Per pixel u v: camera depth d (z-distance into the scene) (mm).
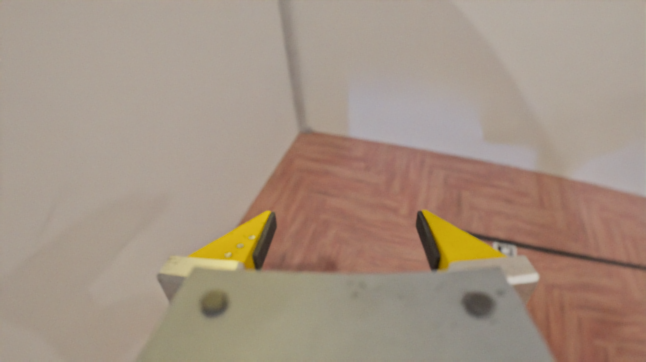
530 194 642
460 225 605
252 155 672
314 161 805
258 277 62
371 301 54
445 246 91
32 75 203
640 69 398
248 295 57
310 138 885
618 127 506
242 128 611
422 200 669
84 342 292
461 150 758
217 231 589
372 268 555
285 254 596
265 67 645
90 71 268
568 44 456
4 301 190
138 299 394
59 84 235
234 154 602
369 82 723
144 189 388
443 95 670
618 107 478
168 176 432
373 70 695
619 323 364
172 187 445
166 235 446
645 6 317
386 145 831
